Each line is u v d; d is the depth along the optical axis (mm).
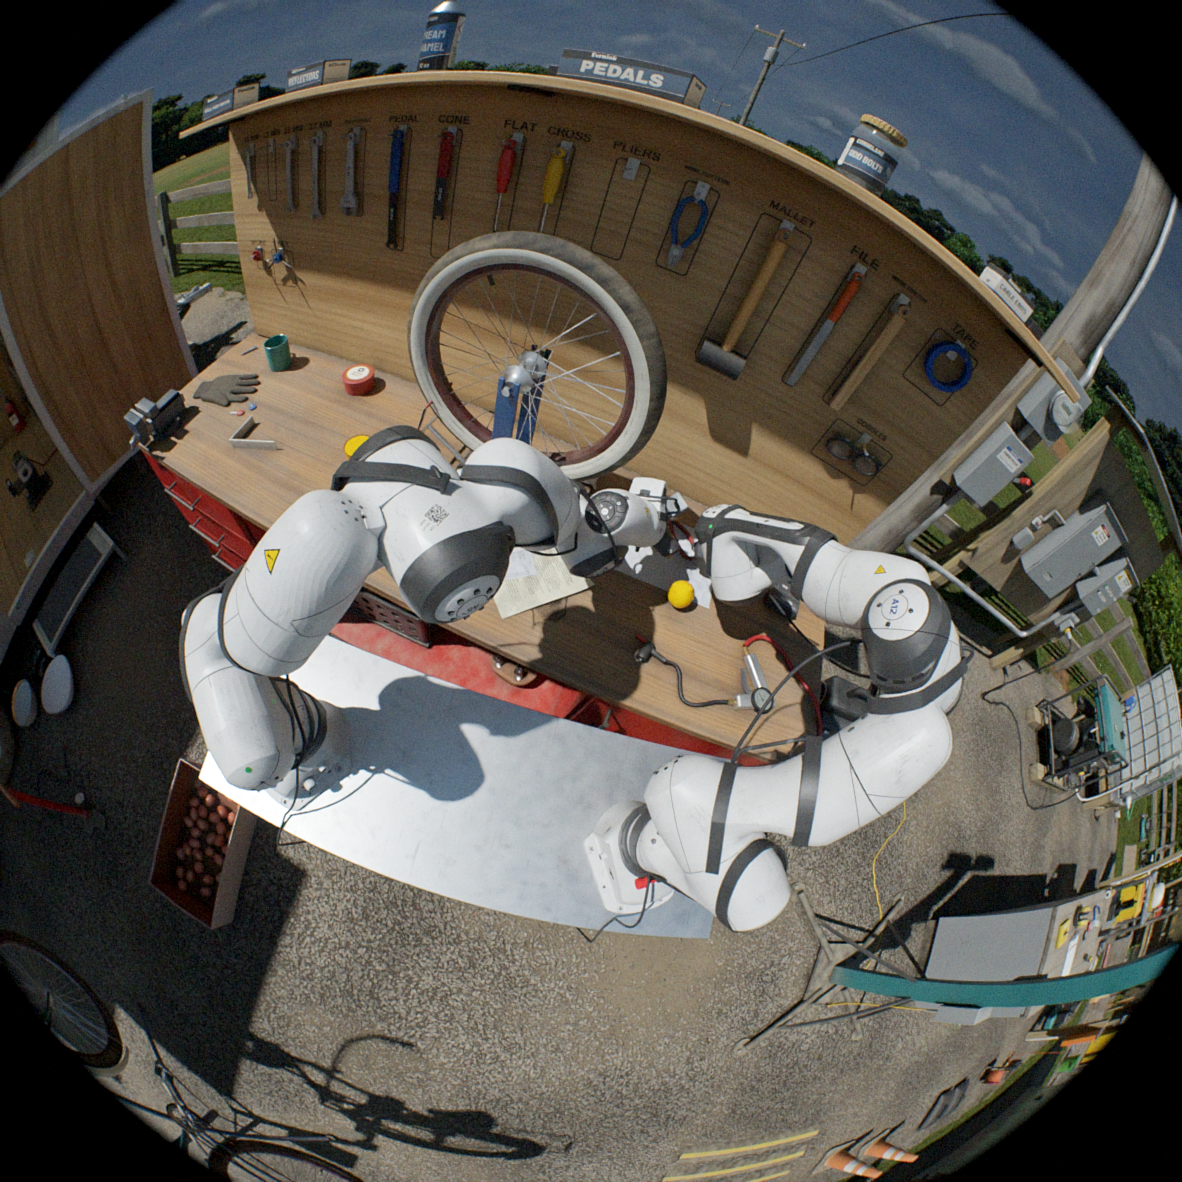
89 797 821
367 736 709
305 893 1061
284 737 388
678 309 748
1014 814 1852
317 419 981
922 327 561
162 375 1293
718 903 390
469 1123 651
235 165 564
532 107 474
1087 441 1066
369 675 766
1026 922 782
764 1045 1015
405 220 720
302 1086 539
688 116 348
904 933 1356
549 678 1615
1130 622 1879
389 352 1055
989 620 2799
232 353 1044
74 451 980
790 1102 788
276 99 329
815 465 907
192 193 1874
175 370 1350
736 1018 1097
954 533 2591
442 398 818
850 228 491
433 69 354
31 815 540
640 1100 829
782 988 1187
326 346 1092
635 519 676
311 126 501
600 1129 714
